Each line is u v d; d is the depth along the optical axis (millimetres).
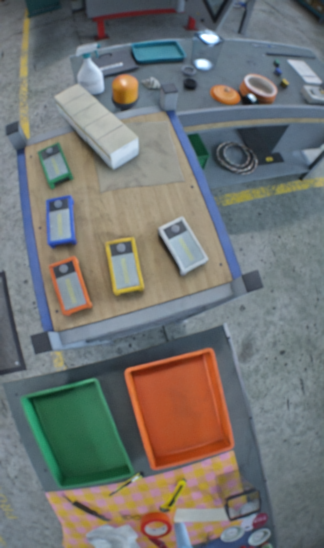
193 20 2330
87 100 698
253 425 865
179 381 888
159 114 783
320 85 1178
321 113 1094
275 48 1267
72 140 751
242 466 828
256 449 844
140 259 684
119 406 866
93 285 666
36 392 792
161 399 873
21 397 784
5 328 1698
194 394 880
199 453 790
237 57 1203
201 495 797
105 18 2083
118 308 657
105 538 718
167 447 836
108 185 720
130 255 651
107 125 677
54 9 2553
